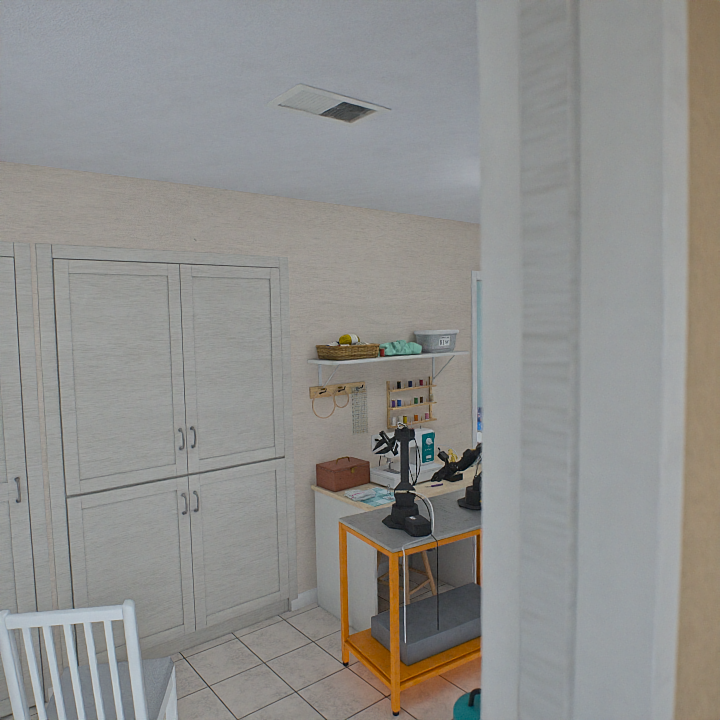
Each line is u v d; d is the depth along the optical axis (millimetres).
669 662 326
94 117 1916
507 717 397
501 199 377
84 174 2595
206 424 3010
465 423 4323
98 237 2646
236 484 3133
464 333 4274
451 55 1520
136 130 2062
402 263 3854
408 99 1829
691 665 350
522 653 370
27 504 2485
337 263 3516
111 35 1366
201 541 3008
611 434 327
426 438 3520
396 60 1546
